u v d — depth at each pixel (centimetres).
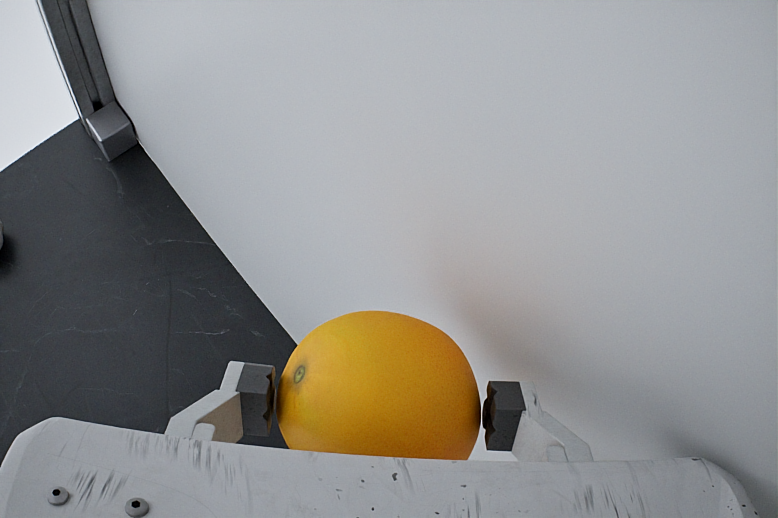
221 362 51.5
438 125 18.4
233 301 54.0
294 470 14.8
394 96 19.3
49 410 47.3
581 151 14.4
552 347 20.6
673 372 16.1
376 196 24.5
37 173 57.5
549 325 20.0
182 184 53.7
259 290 52.5
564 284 18.1
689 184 12.3
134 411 48.5
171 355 51.2
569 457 17.0
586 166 14.5
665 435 18.1
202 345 51.9
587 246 16.3
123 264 54.3
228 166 38.5
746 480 15.8
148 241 55.6
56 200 56.3
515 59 14.3
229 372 19.3
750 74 9.5
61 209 56.0
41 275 52.7
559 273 18.0
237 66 27.9
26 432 14.4
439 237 22.5
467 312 24.2
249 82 27.9
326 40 20.4
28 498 12.4
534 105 14.7
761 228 11.2
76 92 53.5
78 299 52.2
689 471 15.4
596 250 16.0
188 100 37.5
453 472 15.2
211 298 53.9
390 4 16.6
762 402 13.7
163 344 51.5
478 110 16.5
